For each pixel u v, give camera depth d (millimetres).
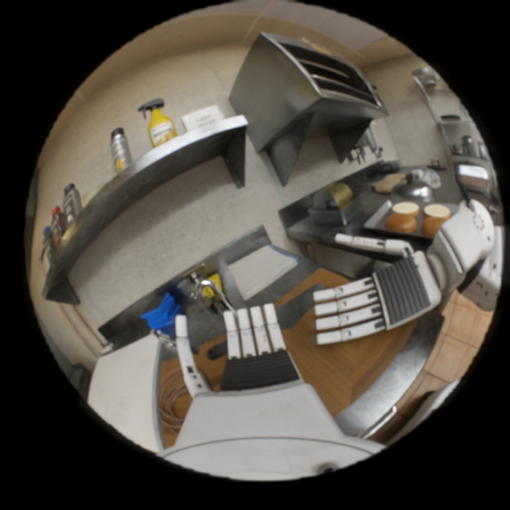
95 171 323
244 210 657
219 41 295
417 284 106
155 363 240
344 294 173
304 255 822
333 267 946
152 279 535
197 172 550
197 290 340
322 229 548
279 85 276
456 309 312
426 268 105
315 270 390
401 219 284
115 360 234
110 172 372
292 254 526
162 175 409
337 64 252
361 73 284
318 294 189
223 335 303
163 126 294
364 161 907
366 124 503
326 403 101
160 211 516
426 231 210
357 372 123
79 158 231
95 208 202
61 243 133
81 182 284
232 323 191
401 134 1046
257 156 636
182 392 160
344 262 989
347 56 508
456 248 58
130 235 471
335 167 830
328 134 697
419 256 119
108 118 261
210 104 492
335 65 262
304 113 311
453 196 217
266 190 681
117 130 222
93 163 303
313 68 302
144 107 248
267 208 697
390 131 1168
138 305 485
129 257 479
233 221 646
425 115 506
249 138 604
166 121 295
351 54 445
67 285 252
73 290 289
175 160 367
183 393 159
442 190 291
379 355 126
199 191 568
